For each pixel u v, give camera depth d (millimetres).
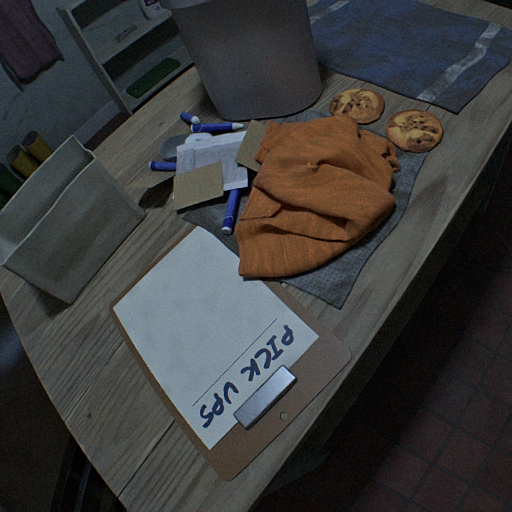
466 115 620
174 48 2180
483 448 1027
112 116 1990
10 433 612
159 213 524
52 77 1494
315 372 395
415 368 1187
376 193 480
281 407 371
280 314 432
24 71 1280
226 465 331
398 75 680
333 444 1049
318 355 406
